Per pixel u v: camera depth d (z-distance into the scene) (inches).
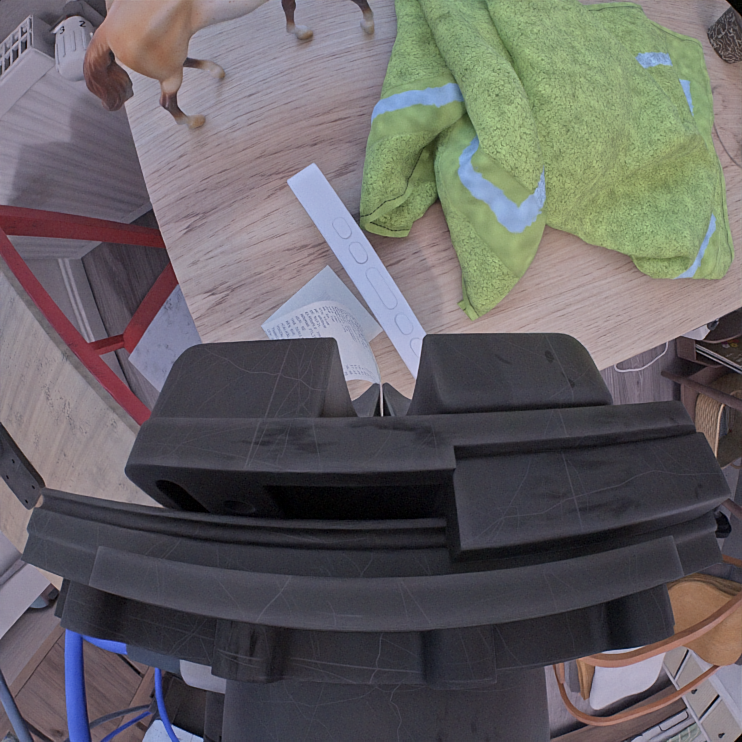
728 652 23.02
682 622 30.82
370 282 6.61
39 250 25.06
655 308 9.21
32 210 13.03
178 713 8.30
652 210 7.49
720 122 7.08
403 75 6.71
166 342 30.22
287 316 9.01
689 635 21.34
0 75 7.47
